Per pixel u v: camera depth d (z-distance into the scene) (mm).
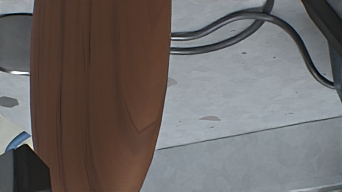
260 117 626
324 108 614
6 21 474
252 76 559
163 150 677
